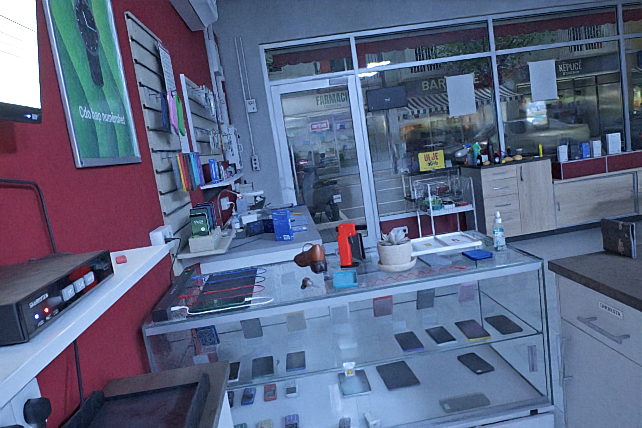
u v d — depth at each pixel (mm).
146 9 2219
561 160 5375
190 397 1035
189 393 1054
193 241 1996
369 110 5681
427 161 5754
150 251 929
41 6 1137
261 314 1432
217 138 3153
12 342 477
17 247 889
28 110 831
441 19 5600
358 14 5518
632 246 1352
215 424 943
